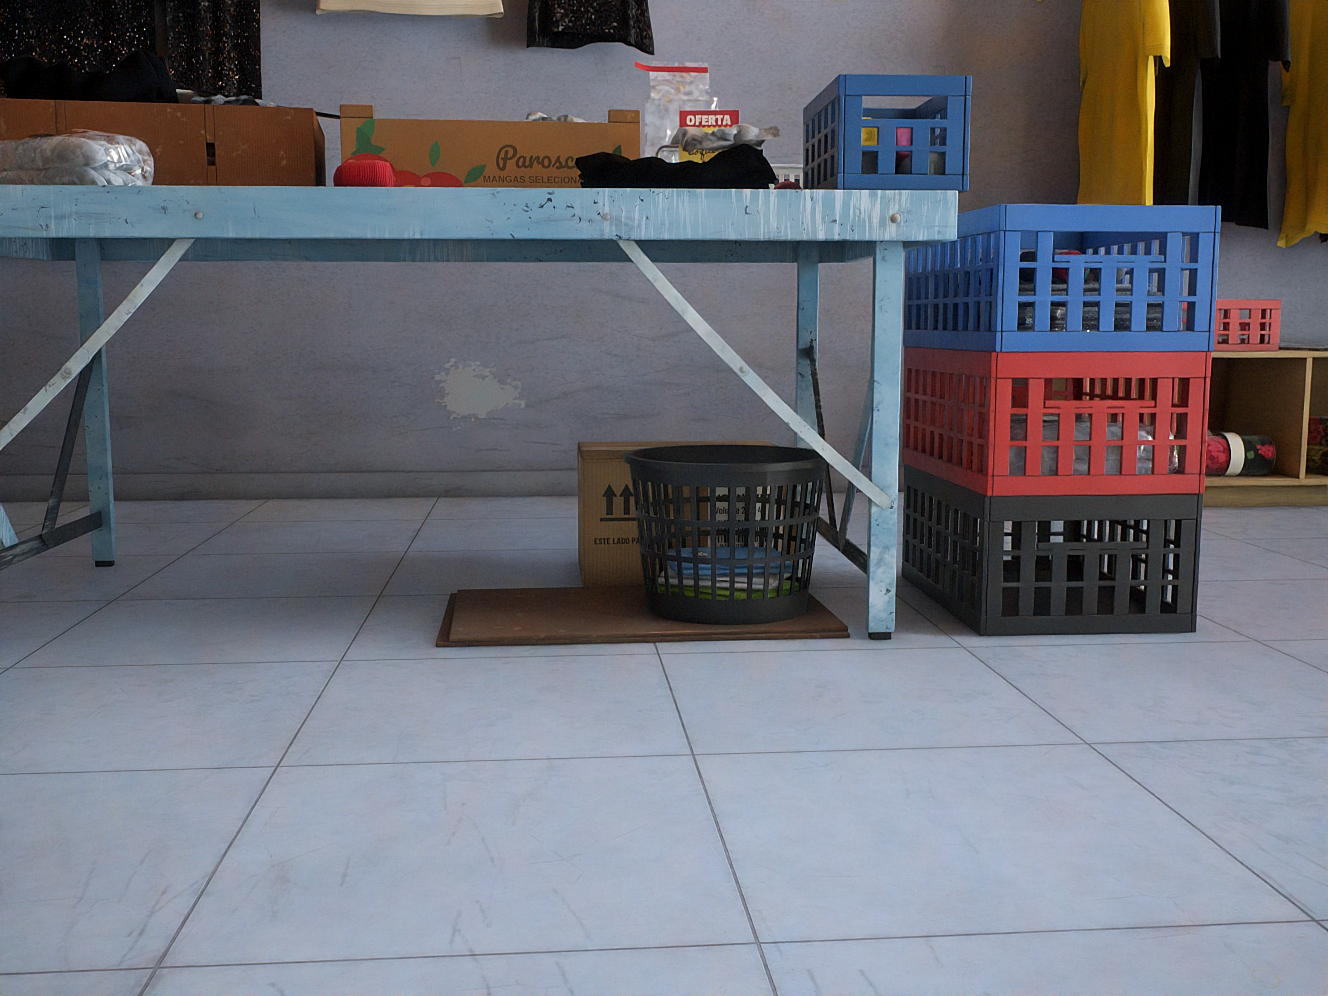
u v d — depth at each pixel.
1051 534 2.492
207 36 3.366
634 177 1.934
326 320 3.535
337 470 3.588
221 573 2.520
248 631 2.048
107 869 1.159
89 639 1.997
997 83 3.610
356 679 1.774
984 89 3.609
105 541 2.580
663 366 3.629
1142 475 2.005
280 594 2.326
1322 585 2.406
